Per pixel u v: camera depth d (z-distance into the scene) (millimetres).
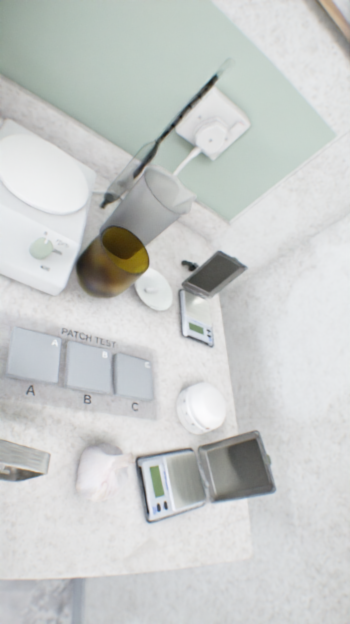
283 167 664
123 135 599
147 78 521
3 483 324
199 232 779
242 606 644
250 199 725
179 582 781
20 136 461
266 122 587
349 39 458
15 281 433
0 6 420
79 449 390
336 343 697
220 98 521
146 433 458
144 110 564
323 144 623
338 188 712
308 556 590
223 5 442
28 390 371
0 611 910
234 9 447
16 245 409
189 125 556
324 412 668
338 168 671
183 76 521
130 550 371
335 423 643
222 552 446
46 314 441
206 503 467
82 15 442
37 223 425
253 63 506
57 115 549
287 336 793
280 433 725
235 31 468
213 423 488
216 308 698
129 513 392
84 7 434
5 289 420
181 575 784
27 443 356
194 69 512
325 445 643
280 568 619
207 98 520
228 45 484
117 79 520
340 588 528
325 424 658
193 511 448
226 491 453
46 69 499
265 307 872
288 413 727
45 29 453
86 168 537
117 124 581
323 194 724
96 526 361
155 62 501
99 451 363
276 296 856
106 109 559
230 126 559
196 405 485
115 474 354
